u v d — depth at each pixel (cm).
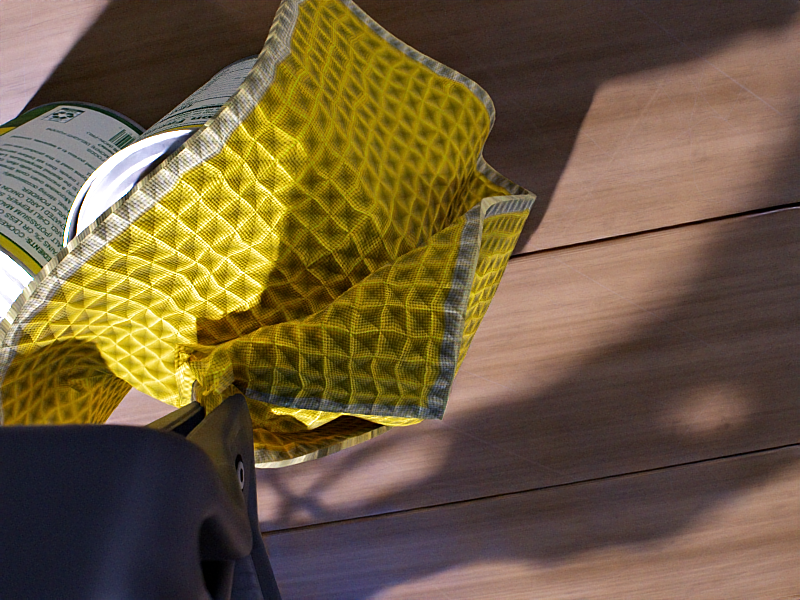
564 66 21.8
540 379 29.0
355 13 15.9
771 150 23.6
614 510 33.9
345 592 36.8
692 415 30.5
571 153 23.5
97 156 19.1
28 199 15.6
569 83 22.2
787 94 22.6
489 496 33.2
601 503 33.5
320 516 33.3
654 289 26.7
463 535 34.5
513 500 33.2
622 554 35.9
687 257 25.9
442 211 16.1
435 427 30.3
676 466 32.5
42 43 20.8
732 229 25.3
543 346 28.0
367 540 34.4
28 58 21.1
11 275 14.4
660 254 25.8
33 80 21.4
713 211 24.9
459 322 12.8
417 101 15.9
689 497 33.6
